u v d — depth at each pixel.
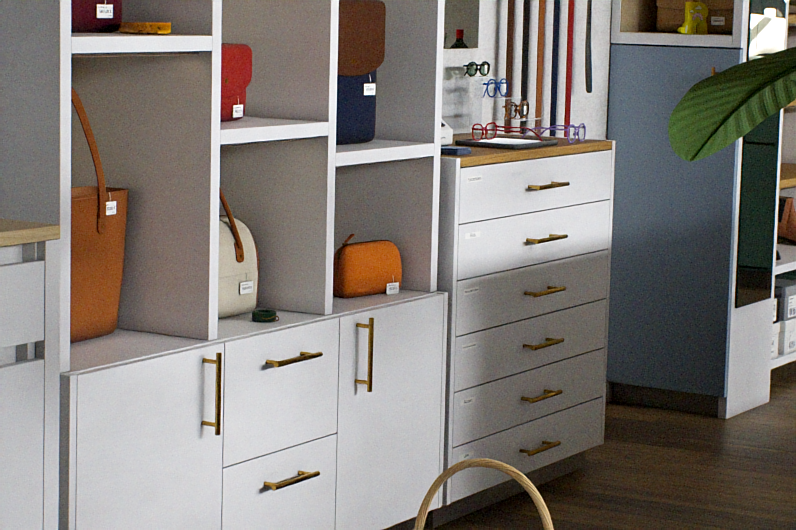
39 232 3.435
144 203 4.320
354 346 4.689
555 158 5.454
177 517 4.178
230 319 4.544
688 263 6.589
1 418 3.397
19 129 3.871
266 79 4.653
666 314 6.645
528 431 5.457
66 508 3.892
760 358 6.797
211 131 4.213
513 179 5.266
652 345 6.681
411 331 4.899
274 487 4.393
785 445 6.234
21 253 3.472
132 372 4.013
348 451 4.706
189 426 4.185
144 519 4.086
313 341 4.544
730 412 6.616
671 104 6.569
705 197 6.537
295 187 4.639
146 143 4.303
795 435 6.379
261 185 4.688
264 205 4.689
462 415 5.145
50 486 3.516
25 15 3.837
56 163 3.832
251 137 4.332
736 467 5.925
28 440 3.458
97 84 4.356
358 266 4.887
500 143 5.356
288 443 4.495
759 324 6.764
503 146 5.349
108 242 4.236
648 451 6.098
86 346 4.168
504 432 5.343
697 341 6.597
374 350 4.764
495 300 5.240
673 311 6.631
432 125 4.972
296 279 4.661
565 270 5.560
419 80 4.980
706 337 6.580
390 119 5.033
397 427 4.882
